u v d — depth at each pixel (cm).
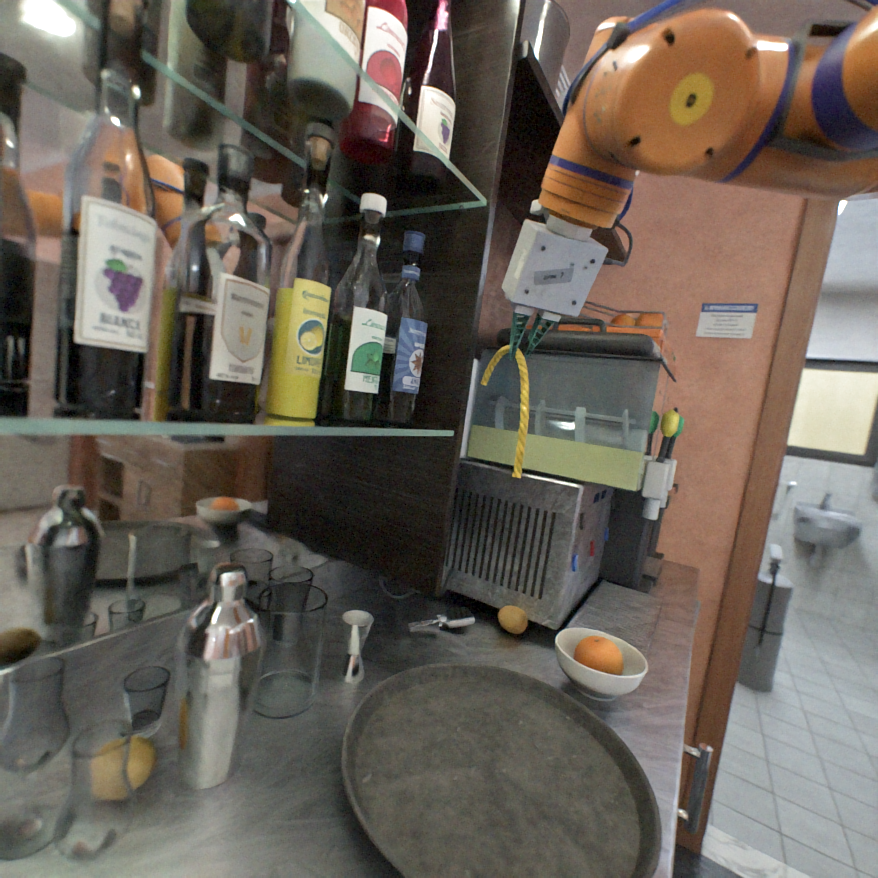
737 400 139.7
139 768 43.6
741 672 251.5
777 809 168.7
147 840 40.1
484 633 84.9
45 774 45.0
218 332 43.6
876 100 30.4
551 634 88.0
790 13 109.8
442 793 48.4
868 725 230.1
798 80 34.5
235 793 45.6
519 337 64.0
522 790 50.3
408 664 71.7
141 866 38.0
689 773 146.5
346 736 52.1
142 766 43.8
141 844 39.7
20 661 48.7
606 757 57.0
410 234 70.9
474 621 84.8
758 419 137.0
